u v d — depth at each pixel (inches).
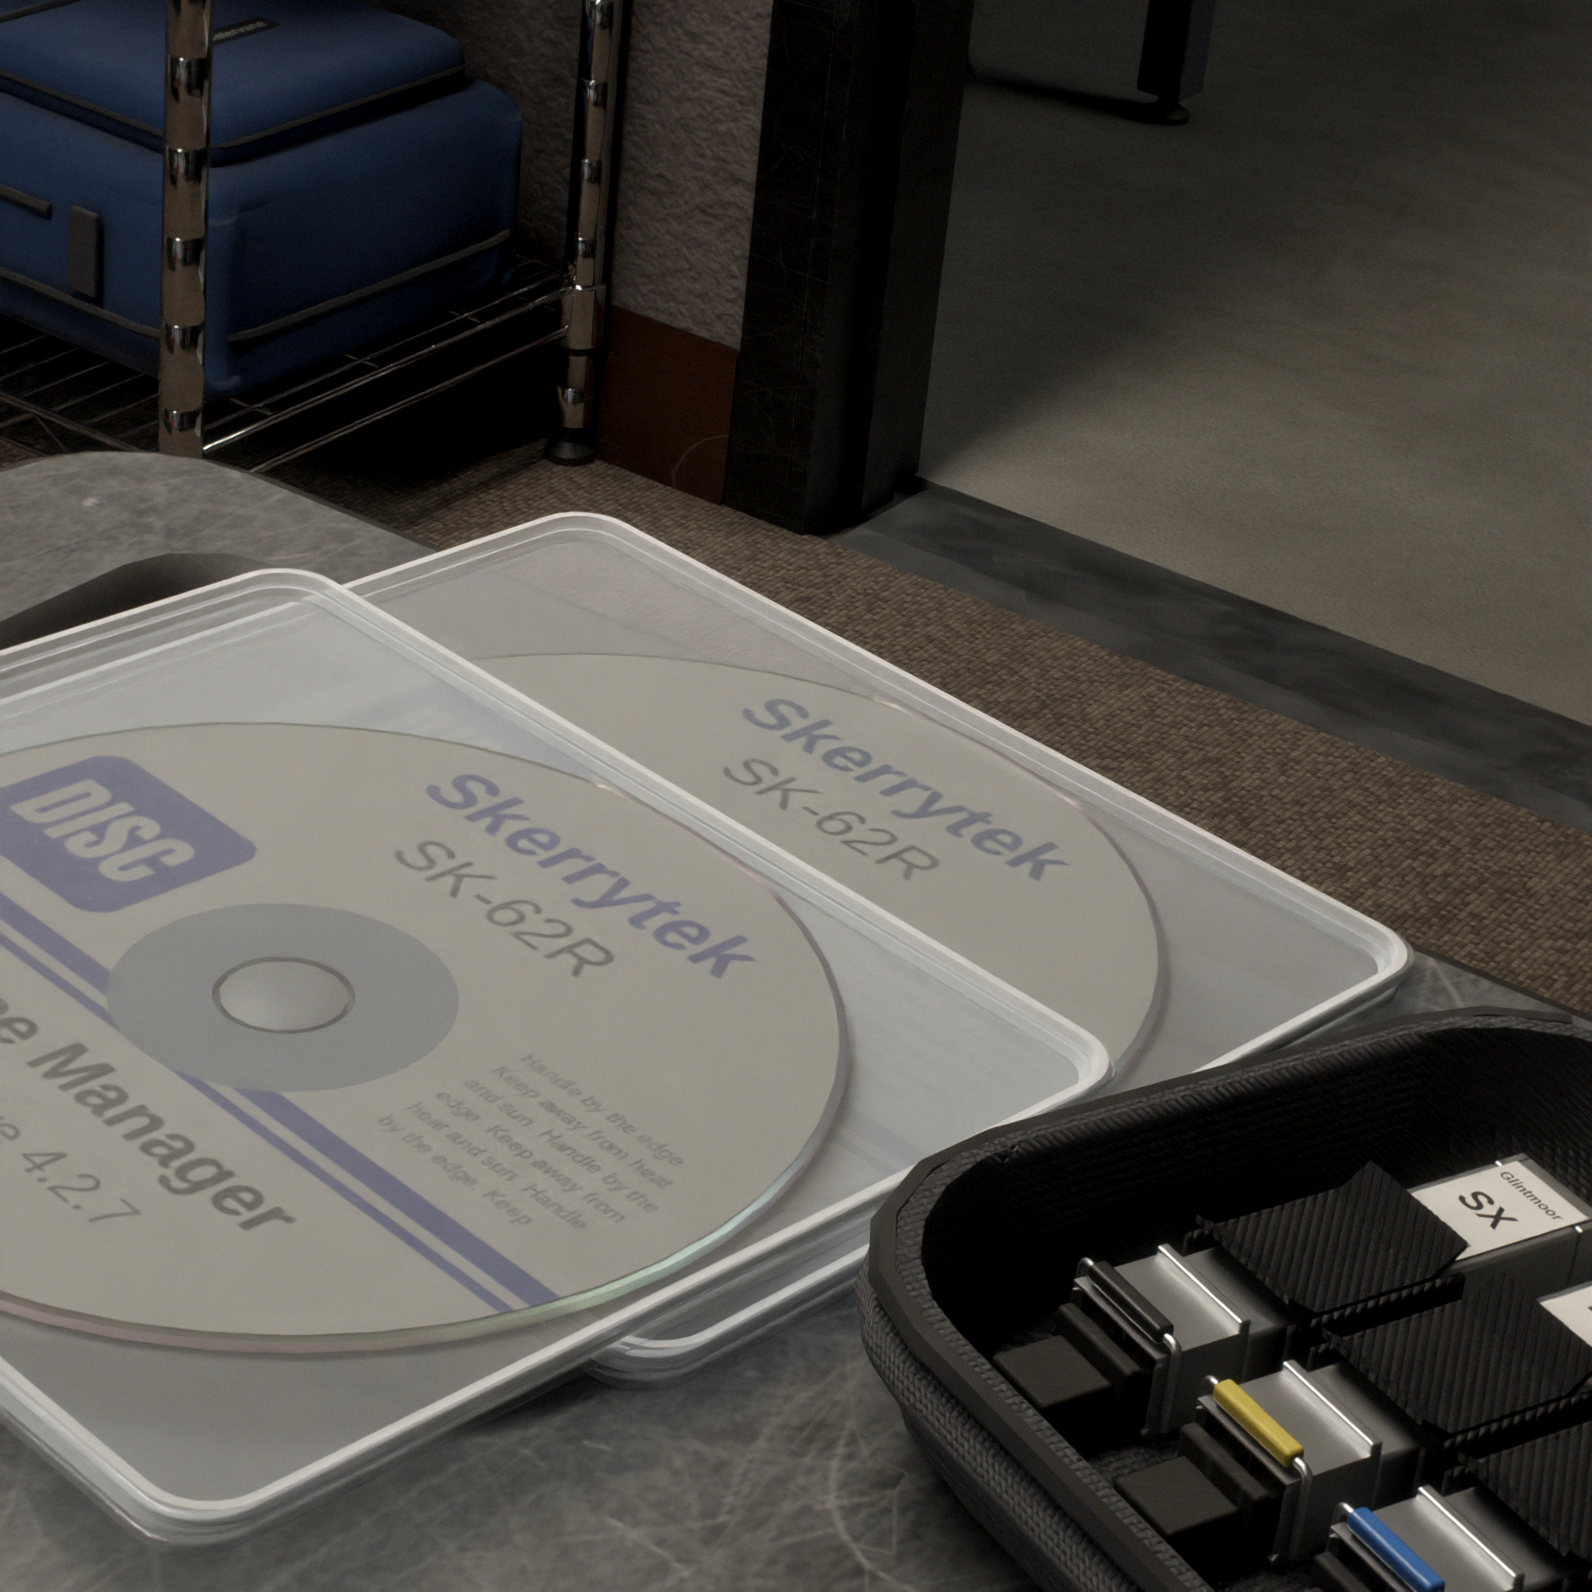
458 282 95.99
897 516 99.55
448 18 99.15
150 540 21.26
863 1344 14.87
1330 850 87.40
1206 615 96.39
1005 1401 14.24
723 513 99.13
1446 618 97.79
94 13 93.21
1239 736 91.55
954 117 97.40
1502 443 107.23
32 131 90.51
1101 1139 15.82
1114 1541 13.66
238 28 93.17
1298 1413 14.78
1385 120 128.52
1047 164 122.26
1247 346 111.38
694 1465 15.08
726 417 98.49
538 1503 14.81
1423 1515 14.34
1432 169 125.00
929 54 94.39
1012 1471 14.13
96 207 89.54
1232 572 98.91
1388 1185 15.92
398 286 93.75
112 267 89.83
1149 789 89.02
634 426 100.24
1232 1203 16.27
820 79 93.23
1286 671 94.24
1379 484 104.22
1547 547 101.84
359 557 21.31
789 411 97.25
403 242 93.13
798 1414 15.40
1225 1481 14.58
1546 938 85.00
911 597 96.10
